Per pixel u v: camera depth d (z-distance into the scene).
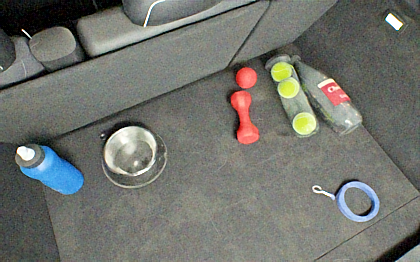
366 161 0.846
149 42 0.538
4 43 0.421
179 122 0.892
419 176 0.790
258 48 0.931
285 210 0.775
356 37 0.788
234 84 0.963
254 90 0.954
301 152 0.855
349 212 0.757
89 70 0.520
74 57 0.519
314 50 0.973
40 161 0.612
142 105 0.917
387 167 0.839
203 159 0.837
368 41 0.758
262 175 0.819
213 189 0.797
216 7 0.583
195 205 0.776
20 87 0.485
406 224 0.765
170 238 0.736
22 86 0.486
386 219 0.770
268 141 0.869
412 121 0.737
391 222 0.767
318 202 0.787
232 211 0.771
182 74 0.831
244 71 0.905
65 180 0.708
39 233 0.676
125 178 0.760
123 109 0.925
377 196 0.799
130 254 0.716
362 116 0.895
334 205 0.784
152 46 0.543
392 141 0.825
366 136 0.885
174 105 0.920
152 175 0.789
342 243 0.741
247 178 0.814
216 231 0.746
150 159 0.825
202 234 0.742
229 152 0.849
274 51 1.053
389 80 0.749
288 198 0.790
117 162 0.818
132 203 0.774
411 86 0.699
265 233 0.747
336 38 0.858
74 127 0.869
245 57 0.974
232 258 0.717
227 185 0.803
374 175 0.827
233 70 0.990
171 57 0.648
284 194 0.795
